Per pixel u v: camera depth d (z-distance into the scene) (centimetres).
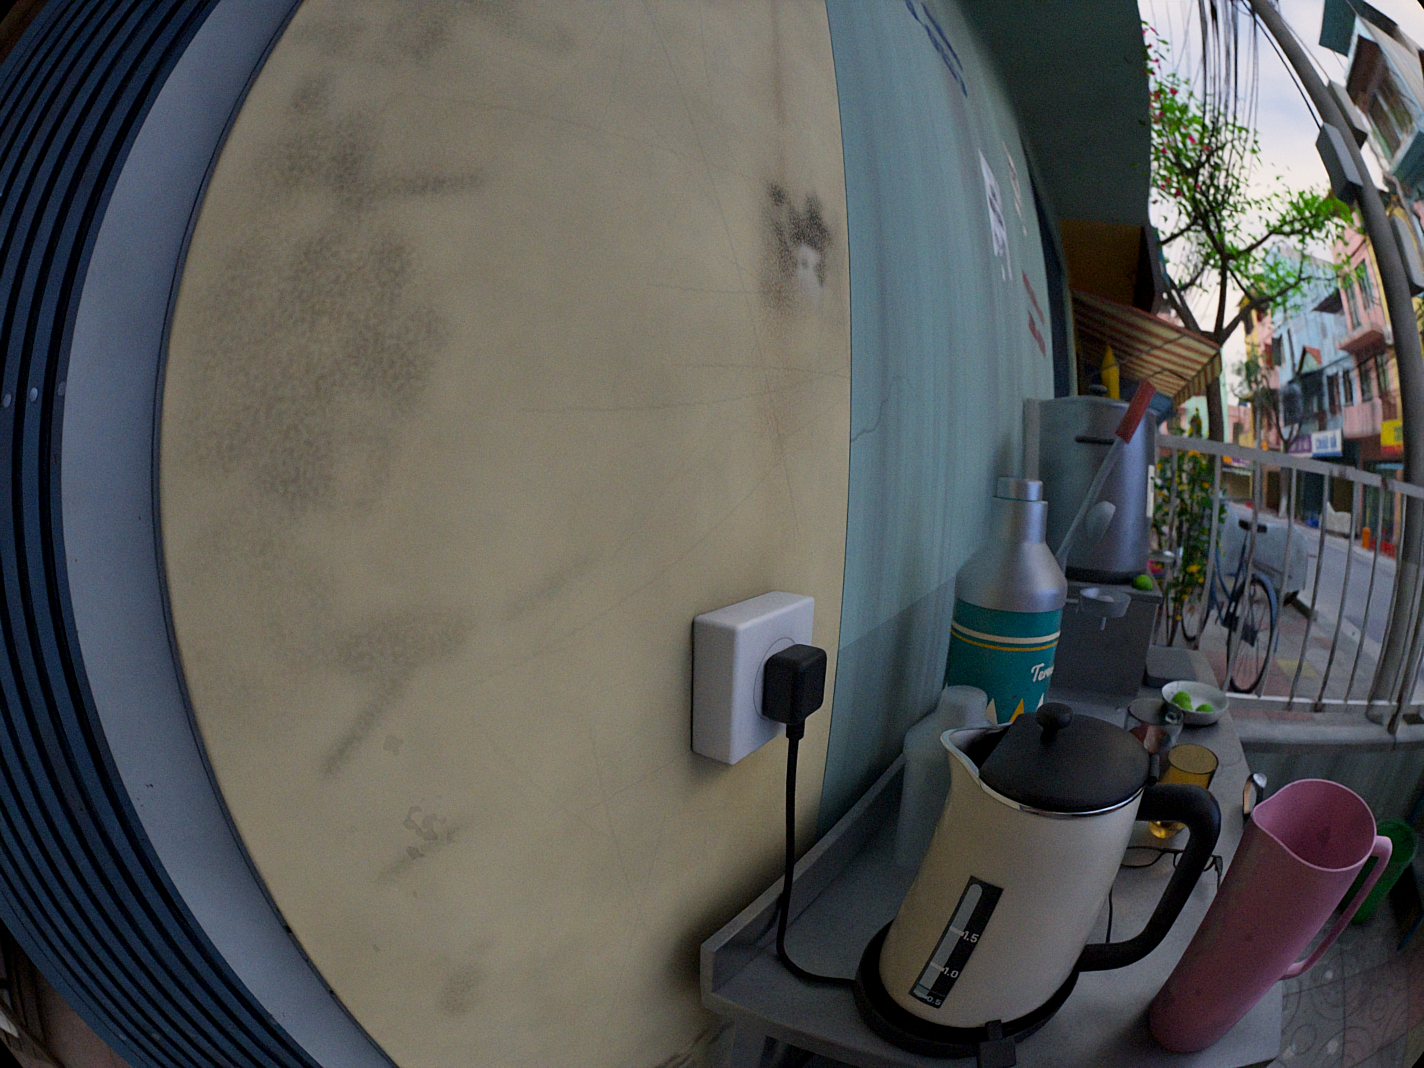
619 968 29.8
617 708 28.4
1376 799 43.7
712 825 36.5
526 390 22.5
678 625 31.6
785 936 38.5
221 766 12.3
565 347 23.7
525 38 17.6
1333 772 62.6
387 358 17.3
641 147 25.0
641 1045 32.4
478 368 20.5
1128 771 22.8
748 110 31.5
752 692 32.5
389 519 18.3
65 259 9.8
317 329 14.8
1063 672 87.0
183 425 11.2
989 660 51.0
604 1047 28.7
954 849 26.8
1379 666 56.7
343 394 16.2
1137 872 36.5
